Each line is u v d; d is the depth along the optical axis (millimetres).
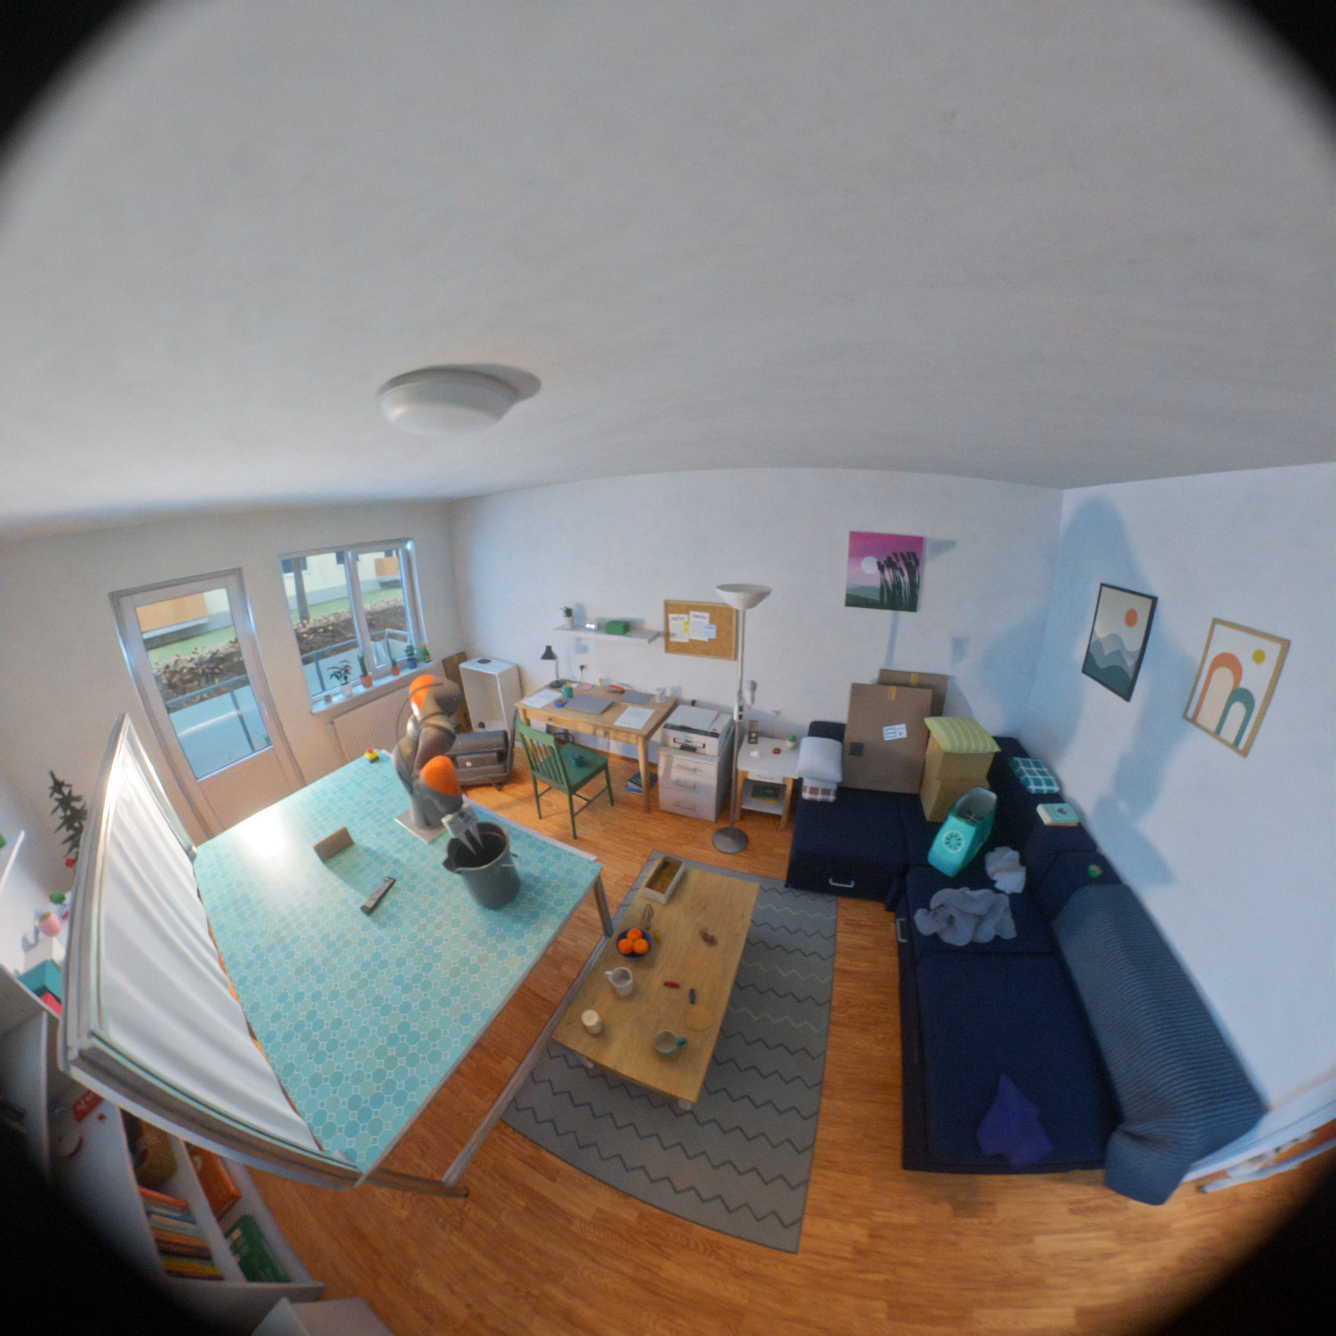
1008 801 1675
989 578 1971
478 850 1238
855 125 159
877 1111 723
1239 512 526
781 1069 958
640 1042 864
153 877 437
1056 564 1765
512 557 3251
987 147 139
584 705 2791
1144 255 158
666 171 235
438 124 137
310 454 956
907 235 286
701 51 109
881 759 2178
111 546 820
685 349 692
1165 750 828
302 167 119
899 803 2055
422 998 713
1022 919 1083
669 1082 732
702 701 2921
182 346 234
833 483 2202
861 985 1284
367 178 162
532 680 3535
